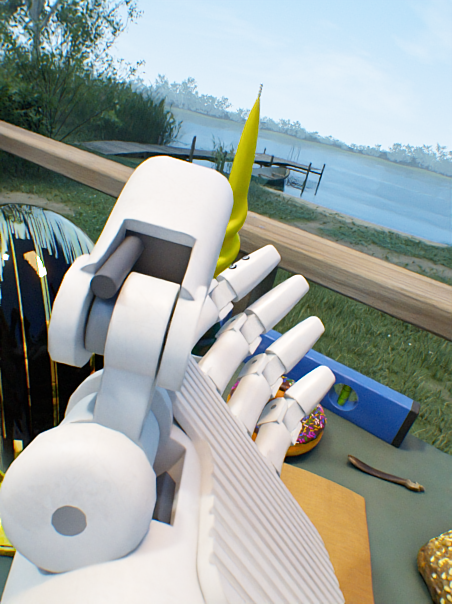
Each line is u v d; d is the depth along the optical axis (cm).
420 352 356.0
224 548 5.1
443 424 260.5
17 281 15.7
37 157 66.4
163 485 5.6
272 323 16.8
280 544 7.1
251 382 15.2
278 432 15.1
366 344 343.3
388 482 36.6
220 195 6.4
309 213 877.3
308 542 9.0
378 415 41.2
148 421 5.7
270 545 6.6
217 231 5.9
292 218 800.0
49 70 581.2
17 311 15.4
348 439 40.7
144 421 5.3
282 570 6.4
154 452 5.5
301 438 35.2
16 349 15.2
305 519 10.2
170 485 5.7
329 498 32.1
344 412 43.3
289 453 35.3
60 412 16.4
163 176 6.2
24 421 15.8
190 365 8.9
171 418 6.5
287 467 33.9
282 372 16.6
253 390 14.9
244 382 15.4
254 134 23.7
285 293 17.2
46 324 15.7
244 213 26.1
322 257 43.0
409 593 27.6
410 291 38.9
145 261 5.7
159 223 5.4
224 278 15.9
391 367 318.6
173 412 6.8
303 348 17.1
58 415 16.4
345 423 43.0
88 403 5.5
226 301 15.7
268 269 16.7
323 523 30.1
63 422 5.2
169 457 6.5
